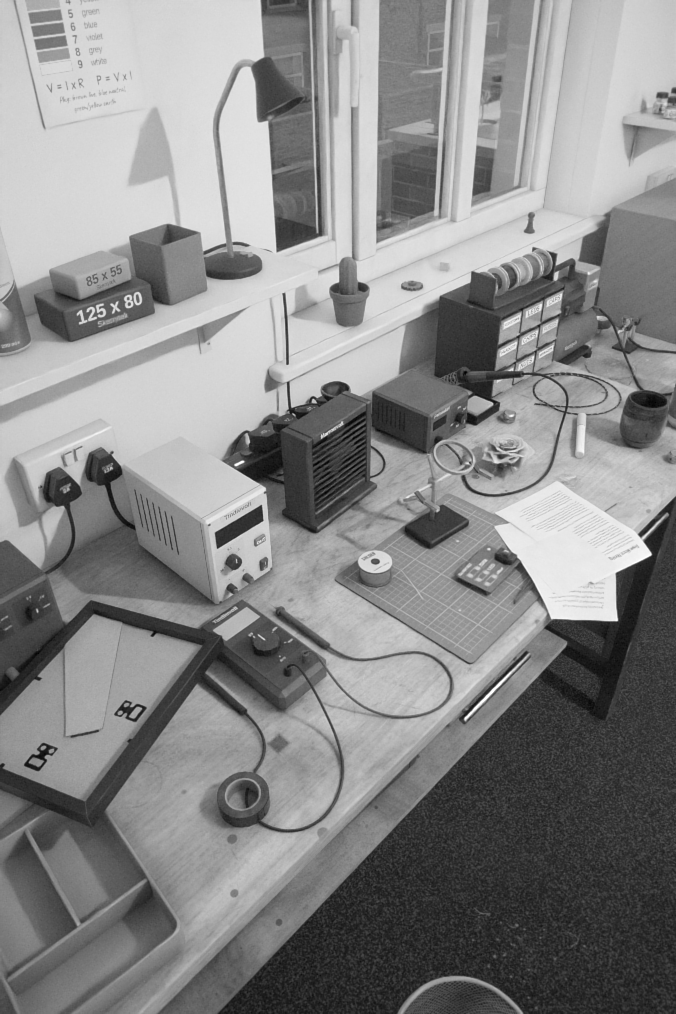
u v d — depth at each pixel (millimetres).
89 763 847
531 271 1520
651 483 1326
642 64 1902
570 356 1879
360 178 1538
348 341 1458
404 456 1408
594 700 2066
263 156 1183
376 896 1663
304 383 1474
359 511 1280
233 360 1315
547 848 1741
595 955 1558
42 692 940
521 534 1219
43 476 1094
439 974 1537
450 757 1708
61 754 861
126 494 1265
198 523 1021
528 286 1561
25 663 995
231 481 1080
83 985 712
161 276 1006
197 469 1104
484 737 1981
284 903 1461
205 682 990
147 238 1035
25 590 946
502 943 1581
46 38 887
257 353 1350
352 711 957
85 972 721
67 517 1197
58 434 1123
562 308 1724
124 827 840
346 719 948
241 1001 1505
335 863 1521
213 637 972
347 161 1515
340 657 1028
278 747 917
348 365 1550
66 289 941
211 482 1079
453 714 973
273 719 950
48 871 766
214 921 759
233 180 1161
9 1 845
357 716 951
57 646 989
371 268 1677
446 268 1727
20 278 985
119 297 958
